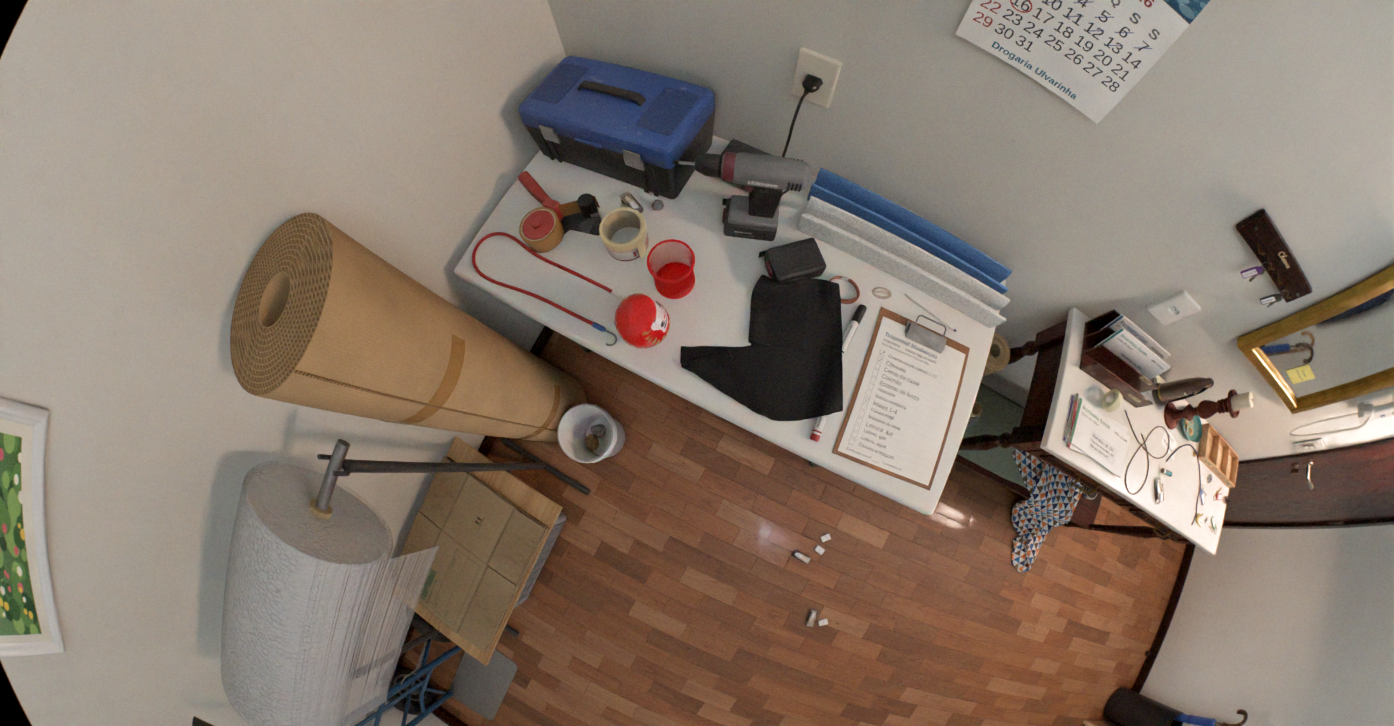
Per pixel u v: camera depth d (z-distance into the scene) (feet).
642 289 2.855
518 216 2.995
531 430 3.822
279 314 1.380
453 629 3.371
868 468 2.596
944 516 4.795
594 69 2.628
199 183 0.888
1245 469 2.443
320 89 1.306
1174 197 1.400
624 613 4.541
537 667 4.328
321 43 1.147
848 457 2.603
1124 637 4.163
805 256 2.739
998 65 1.549
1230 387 1.982
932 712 4.141
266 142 1.165
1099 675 4.035
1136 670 3.953
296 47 1.030
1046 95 1.519
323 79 1.288
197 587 1.165
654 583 4.634
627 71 2.615
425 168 2.333
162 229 0.766
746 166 2.249
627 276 2.877
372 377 1.642
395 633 3.962
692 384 2.714
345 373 1.466
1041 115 1.642
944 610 4.505
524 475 4.903
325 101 1.377
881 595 4.582
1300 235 0.769
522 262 2.906
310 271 1.277
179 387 1.066
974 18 1.371
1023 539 4.599
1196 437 2.349
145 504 0.825
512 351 3.202
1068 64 1.267
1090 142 1.564
